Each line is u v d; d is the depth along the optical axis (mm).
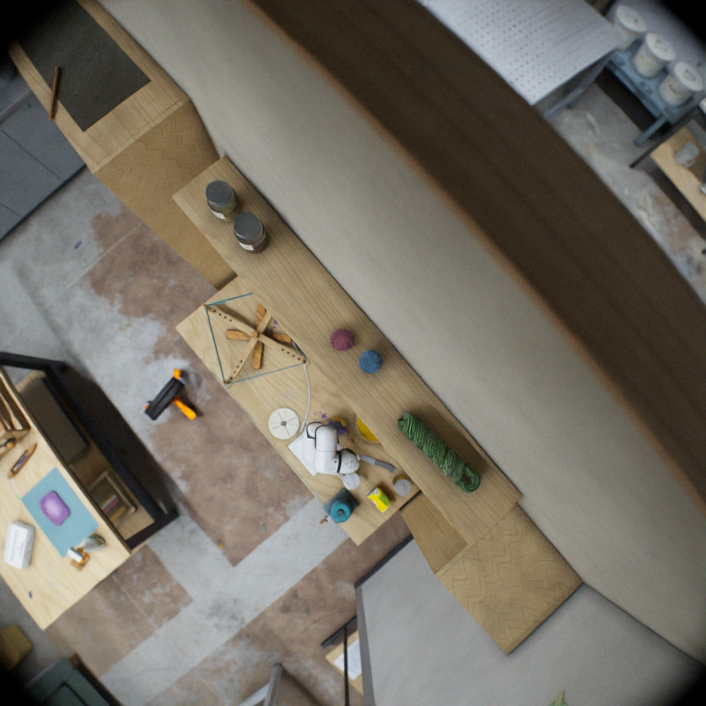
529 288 372
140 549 2602
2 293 2736
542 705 959
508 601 1221
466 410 960
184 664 2532
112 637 2527
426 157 377
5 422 1929
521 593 1225
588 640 1039
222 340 2008
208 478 2670
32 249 2778
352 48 387
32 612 1833
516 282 383
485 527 1086
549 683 1007
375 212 576
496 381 655
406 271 640
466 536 1082
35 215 2805
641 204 3004
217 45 589
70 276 2769
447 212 420
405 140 378
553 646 1112
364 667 1713
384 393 1113
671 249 2976
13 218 2633
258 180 1055
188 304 2782
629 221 380
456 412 1066
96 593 2555
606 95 3099
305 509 2675
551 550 1243
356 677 2433
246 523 2650
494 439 933
